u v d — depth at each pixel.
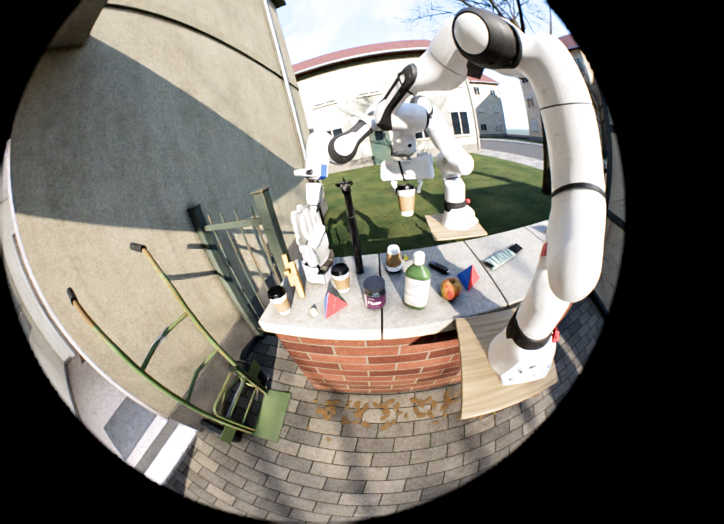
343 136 0.577
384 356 0.541
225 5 1.157
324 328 0.507
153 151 0.763
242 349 1.137
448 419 0.360
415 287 0.446
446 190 0.774
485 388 0.148
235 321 1.179
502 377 0.138
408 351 0.503
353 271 0.747
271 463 0.320
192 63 0.959
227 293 1.182
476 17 0.079
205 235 1.025
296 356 0.682
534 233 0.466
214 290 1.077
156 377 0.469
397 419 0.505
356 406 0.666
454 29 0.129
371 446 0.383
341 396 0.757
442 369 0.520
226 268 1.146
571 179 0.064
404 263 0.696
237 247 1.383
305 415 0.660
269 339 1.318
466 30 0.108
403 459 0.236
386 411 0.579
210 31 1.035
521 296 0.294
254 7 1.792
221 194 1.292
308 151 0.677
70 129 0.260
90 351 0.212
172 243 0.851
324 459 0.349
